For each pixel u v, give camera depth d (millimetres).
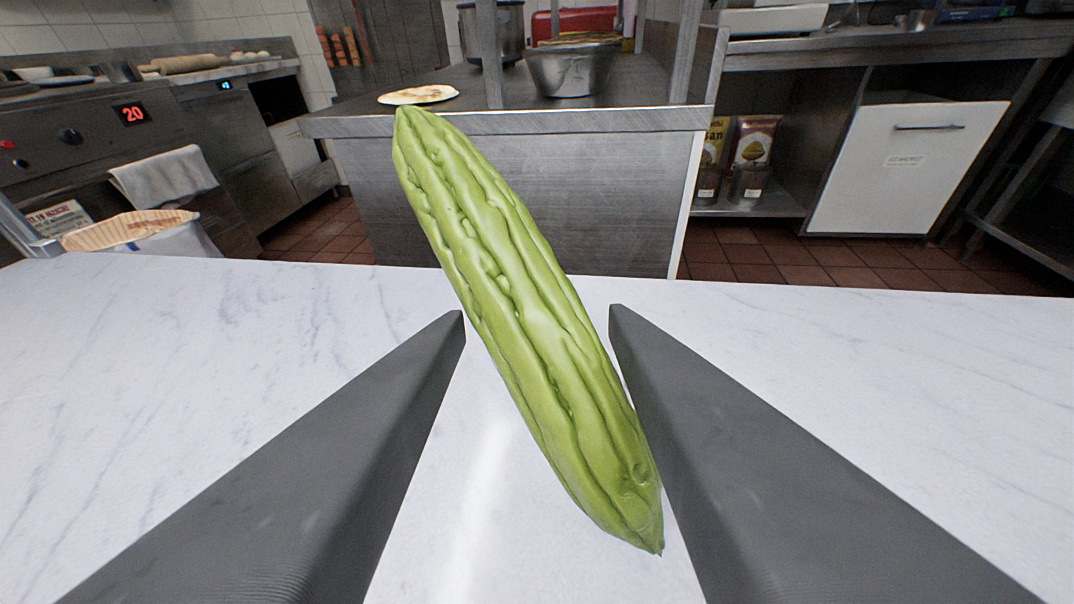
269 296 538
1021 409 329
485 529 275
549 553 261
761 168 1813
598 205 658
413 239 759
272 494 54
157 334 482
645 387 82
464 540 270
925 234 1790
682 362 86
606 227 681
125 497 310
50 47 1795
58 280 610
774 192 1989
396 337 451
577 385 105
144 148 1462
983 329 408
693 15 494
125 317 516
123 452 344
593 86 642
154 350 457
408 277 558
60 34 1826
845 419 331
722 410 68
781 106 2104
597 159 611
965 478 285
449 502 292
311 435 67
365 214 740
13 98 1205
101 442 355
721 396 73
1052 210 1683
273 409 375
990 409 331
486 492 297
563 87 630
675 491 65
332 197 2887
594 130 581
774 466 55
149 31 2181
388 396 78
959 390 348
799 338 413
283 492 55
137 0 2118
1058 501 269
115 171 1322
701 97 552
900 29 1461
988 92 1527
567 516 279
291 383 401
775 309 454
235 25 2259
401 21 2122
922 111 1491
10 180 1125
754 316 446
